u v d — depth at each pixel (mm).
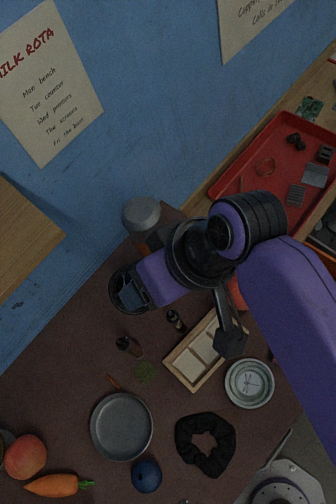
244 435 647
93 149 642
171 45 640
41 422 725
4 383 779
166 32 612
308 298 216
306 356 221
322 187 1013
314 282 224
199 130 882
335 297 223
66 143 581
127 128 680
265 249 240
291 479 1268
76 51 496
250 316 749
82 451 685
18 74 449
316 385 218
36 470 637
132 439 673
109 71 568
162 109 728
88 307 827
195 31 666
